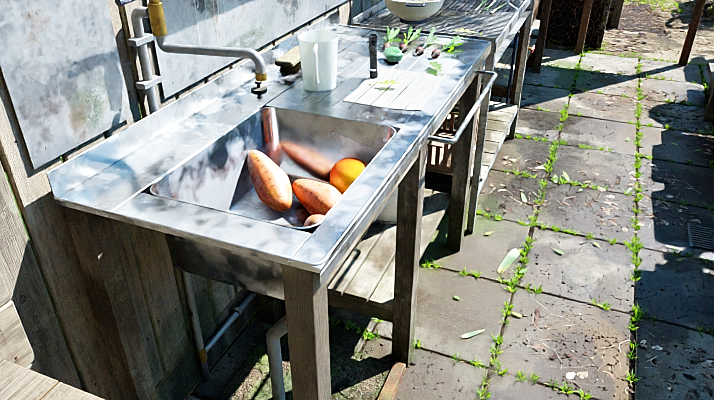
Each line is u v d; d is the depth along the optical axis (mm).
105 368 1477
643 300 2230
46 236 1225
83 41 1202
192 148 1368
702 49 4883
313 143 1582
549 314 2166
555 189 2941
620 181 3007
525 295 2258
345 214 1124
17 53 1070
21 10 1061
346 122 1515
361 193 1190
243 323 2108
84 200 1172
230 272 1229
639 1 6354
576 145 3362
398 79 1761
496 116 3187
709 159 3204
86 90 1234
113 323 1326
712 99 3565
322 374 1159
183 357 1794
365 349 2021
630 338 2066
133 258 1491
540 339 2058
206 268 1254
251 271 1200
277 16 1892
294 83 1735
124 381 1435
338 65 1876
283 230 1078
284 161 1646
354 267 2017
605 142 3395
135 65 1364
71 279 1313
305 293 1032
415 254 1718
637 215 2736
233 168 1495
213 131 1448
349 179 1451
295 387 1177
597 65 4555
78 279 1332
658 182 2996
